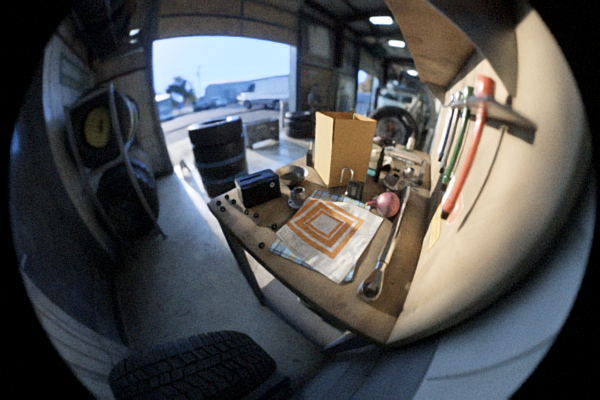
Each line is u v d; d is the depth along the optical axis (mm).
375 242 379
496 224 81
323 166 601
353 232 405
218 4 1628
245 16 2194
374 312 234
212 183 1914
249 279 721
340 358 462
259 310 935
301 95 4583
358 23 4456
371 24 4433
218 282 1082
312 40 3793
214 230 1550
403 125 1713
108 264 754
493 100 55
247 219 446
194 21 1571
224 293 1011
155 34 1203
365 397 110
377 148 891
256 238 390
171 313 764
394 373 120
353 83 6779
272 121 3649
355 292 274
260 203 500
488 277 63
